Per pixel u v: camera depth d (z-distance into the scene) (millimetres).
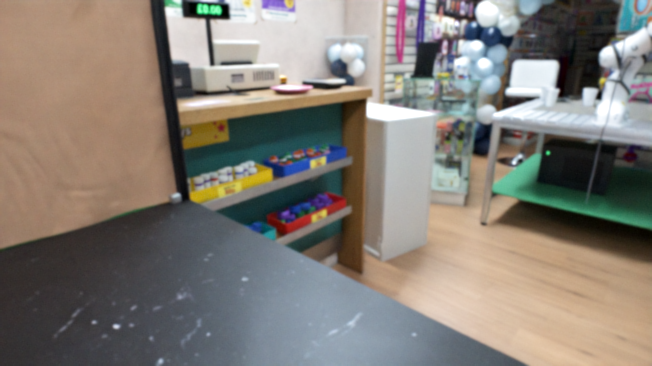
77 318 446
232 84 1421
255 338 417
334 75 4055
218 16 1333
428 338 416
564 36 5796
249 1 3331
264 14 3478
